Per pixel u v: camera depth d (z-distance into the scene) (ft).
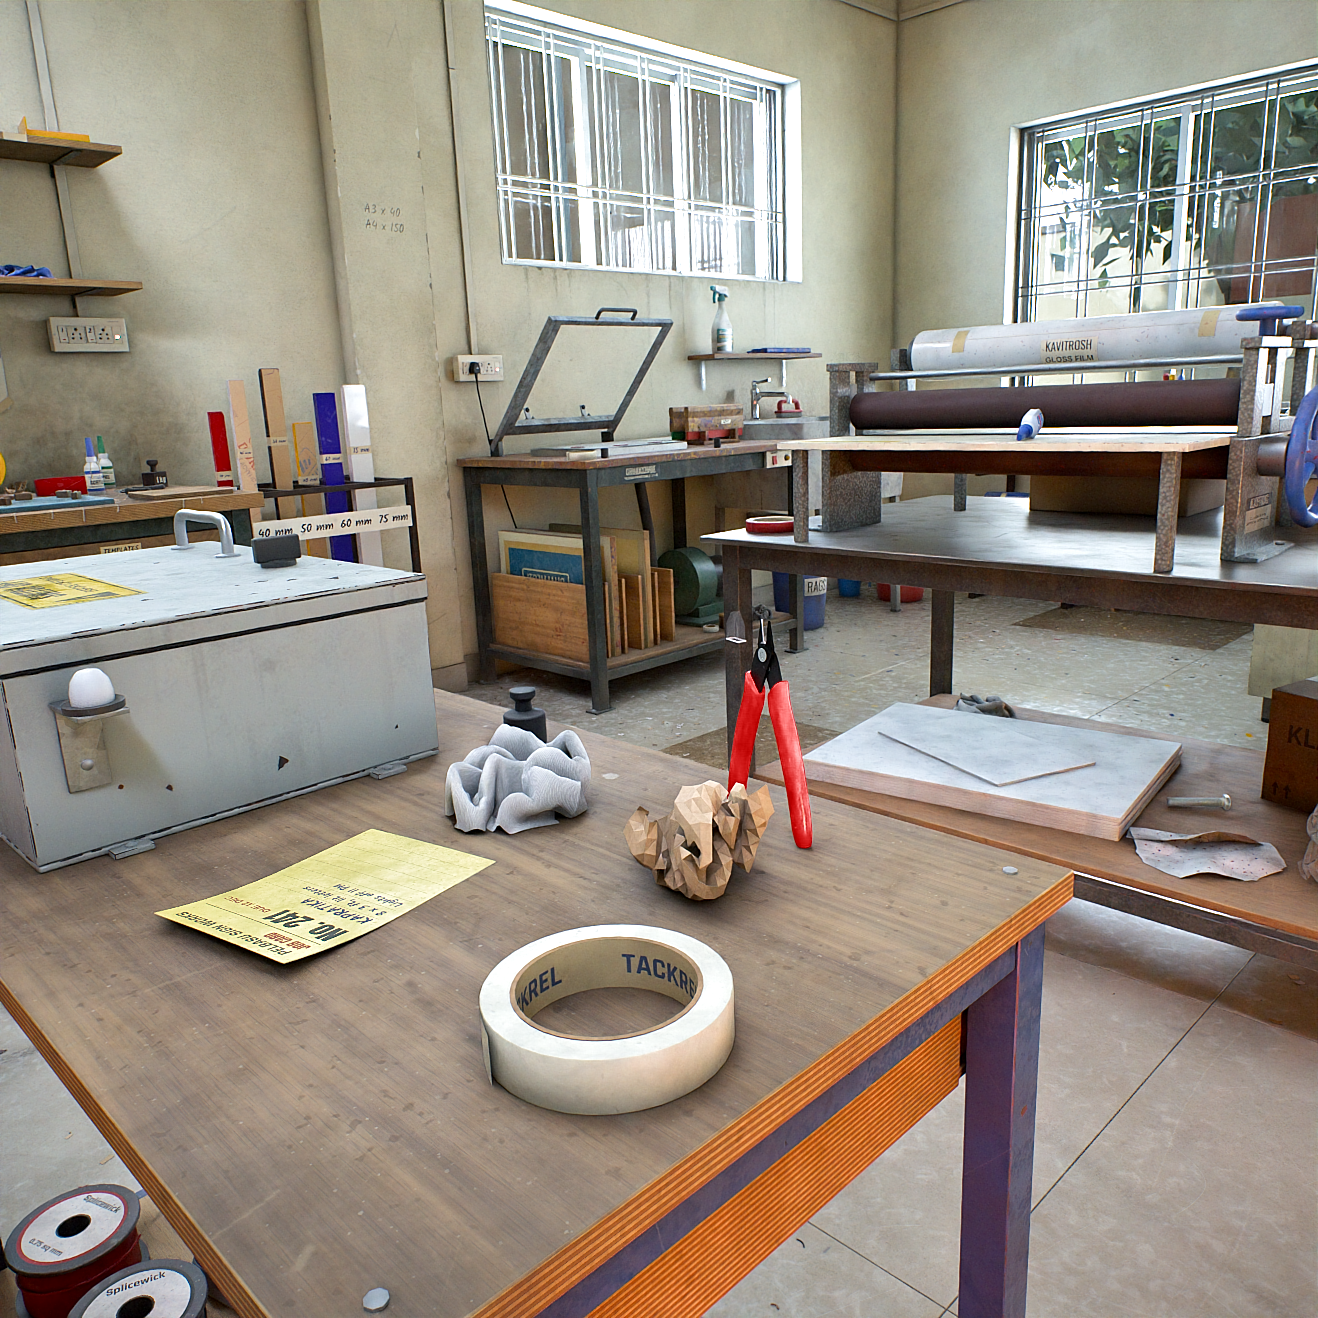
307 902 1.904
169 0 9.461
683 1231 1.317
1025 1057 1.962
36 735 2.038
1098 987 5.819
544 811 2.235
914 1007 1.569
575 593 11.409
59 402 9.309
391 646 2.555
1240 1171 4.437
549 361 12.957
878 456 6.400
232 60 9.904
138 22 9.315
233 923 1.804
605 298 13.428
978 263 16.595
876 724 7.451
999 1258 2.047
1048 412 5.616
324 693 2.449
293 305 10.641
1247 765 6.750
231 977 1.670
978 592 5.476
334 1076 1.411
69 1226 3.219
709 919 1.789
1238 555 4.990
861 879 1.911
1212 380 5.089
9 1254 3.087
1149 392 5.251
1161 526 4.732
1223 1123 4.724
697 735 10.418
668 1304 1.481
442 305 11.818
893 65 16.840
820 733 10.319
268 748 2.372
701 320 14.672
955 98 16.331
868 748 6.963
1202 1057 5.186
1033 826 5.966
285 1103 1.360
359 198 10.689
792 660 13.157
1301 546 5.293
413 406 11.451
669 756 2.607
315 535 9.672
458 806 2.174
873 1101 1.802
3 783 2.141
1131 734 7.428
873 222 17.060
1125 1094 4.943
